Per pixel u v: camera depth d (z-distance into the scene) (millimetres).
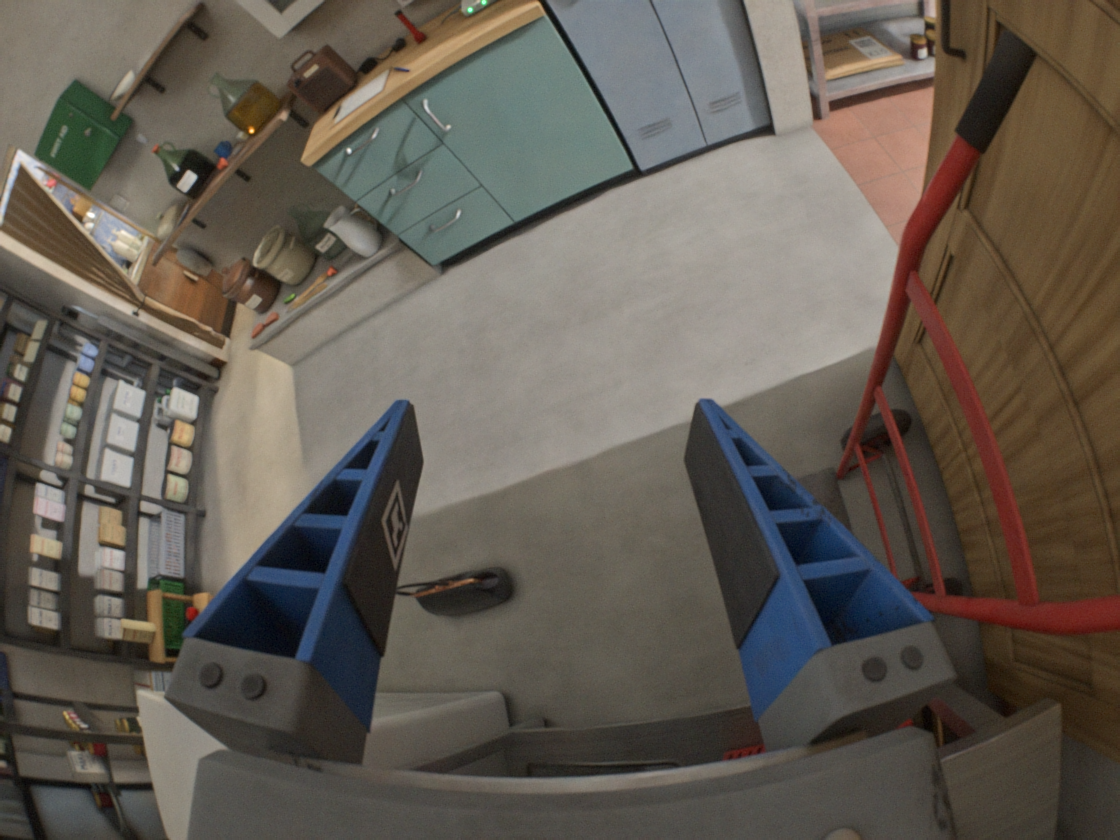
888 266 1258
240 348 2872
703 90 1390
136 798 1085
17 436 1396
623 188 1793
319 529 86
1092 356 353
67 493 1656
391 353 2070
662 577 1303
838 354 1265
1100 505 365
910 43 1207
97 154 1155
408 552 1704
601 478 1474
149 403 2319
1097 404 361
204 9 973
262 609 77
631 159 1827
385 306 2186
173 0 869
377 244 1850
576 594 1393
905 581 948
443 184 1599
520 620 1441
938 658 59
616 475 1456
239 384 2719
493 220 1809
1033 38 214
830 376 1260
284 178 1827
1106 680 305
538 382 1679
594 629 1336
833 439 1209
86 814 715
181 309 2624
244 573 73
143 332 2387
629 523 1393
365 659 83
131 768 1443
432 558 1651
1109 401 333
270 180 1809
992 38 279
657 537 1345
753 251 1476
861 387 1210
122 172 1411
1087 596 392
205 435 2790
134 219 1666
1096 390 358
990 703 779
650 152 1632
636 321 1586
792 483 99
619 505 1423
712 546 114
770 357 1355
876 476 1127
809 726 62
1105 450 354
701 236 1577
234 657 59
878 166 1351
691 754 937
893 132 1353
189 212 1547
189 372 2754
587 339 1646
